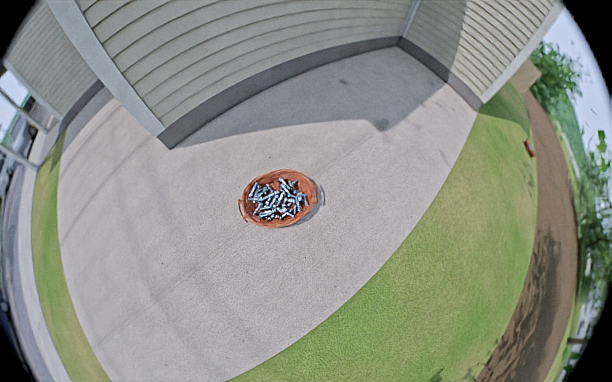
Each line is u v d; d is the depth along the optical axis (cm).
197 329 80.2
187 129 117.5
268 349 79.6
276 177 107.8
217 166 115.5
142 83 65.1
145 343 69.8
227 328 82.5
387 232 105.0
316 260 98.6
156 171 112.9
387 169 119.6
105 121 133.8
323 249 100.8
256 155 119.0
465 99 164.0
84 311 64.7
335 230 104.6
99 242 90.2
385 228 105.8
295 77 148.4
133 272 87.2
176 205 105.3
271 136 124.4
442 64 159.9
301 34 108.9
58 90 83.3
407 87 156.2
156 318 78.7
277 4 75.8
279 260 97.9
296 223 105.2
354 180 115.6
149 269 89.7
